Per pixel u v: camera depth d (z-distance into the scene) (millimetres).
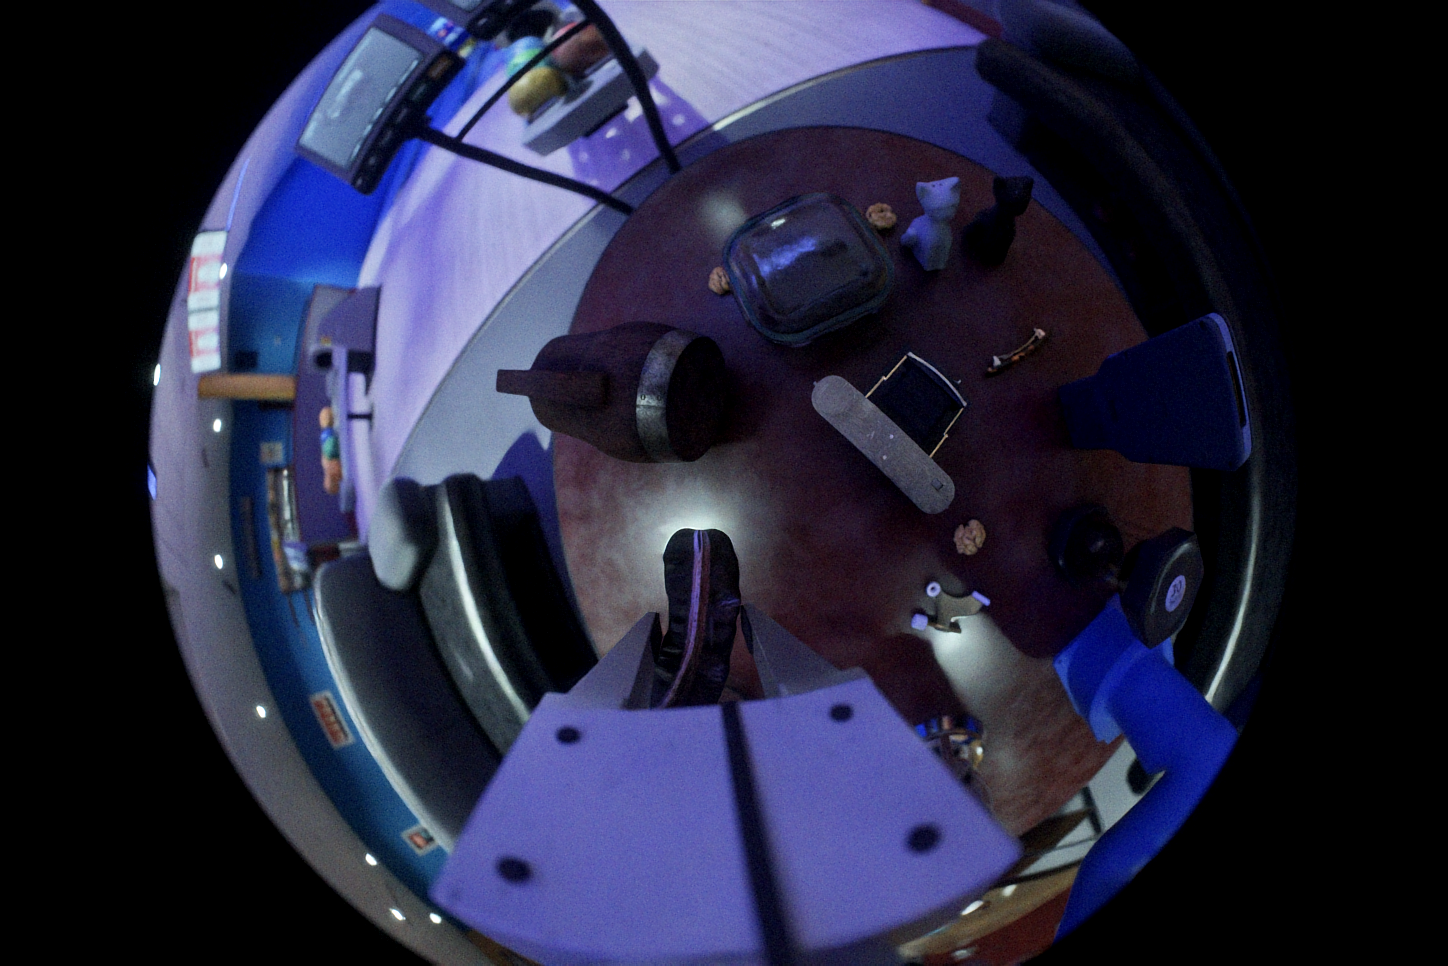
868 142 280
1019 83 245
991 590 270
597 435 279
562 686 964
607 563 430
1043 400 245
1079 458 231
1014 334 251
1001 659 262
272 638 1938
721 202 351
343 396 1823
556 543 1191
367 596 737
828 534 330
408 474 1793
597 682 110
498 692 749
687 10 884
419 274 1789
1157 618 90
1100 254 488
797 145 311
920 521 297
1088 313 212
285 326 2376
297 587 3053
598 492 428
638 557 411
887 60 618
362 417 2128
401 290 1973
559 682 1057
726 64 845
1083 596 226
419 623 887
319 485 2444
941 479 219
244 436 2297
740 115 851
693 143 923
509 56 580
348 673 546
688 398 277
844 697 78
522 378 255
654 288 387
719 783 53
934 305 280
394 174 3717
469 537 796
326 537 2366
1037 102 254
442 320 1543
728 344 357
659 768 57
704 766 58
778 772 55
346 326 1920
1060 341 231
